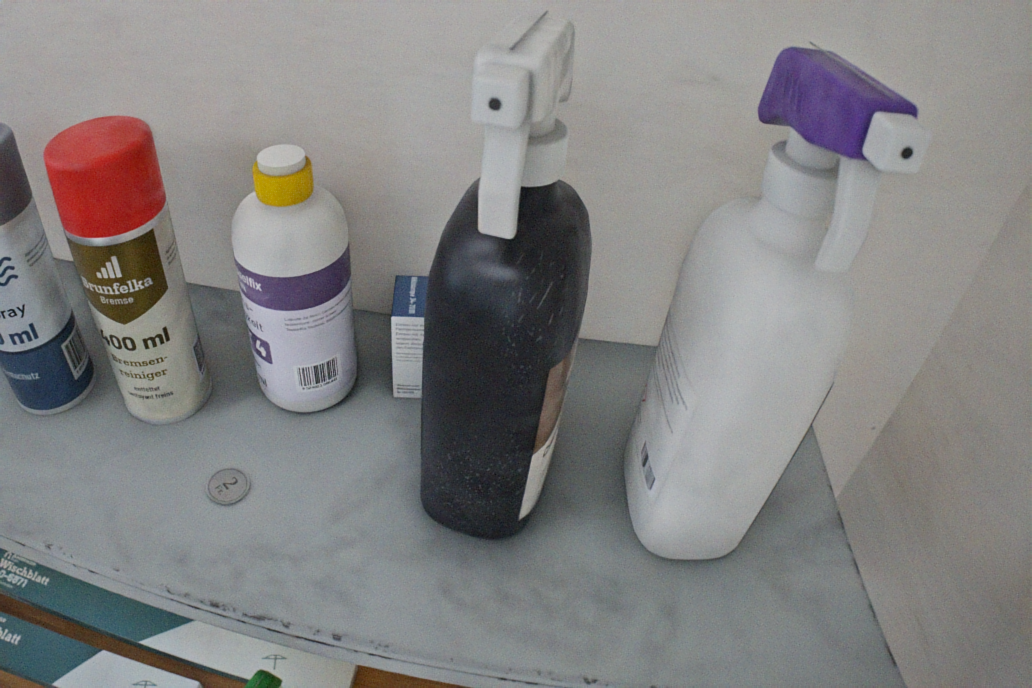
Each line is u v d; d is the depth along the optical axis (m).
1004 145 0.339
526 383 0.269
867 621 0.282
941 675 0.368
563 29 0.242
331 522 0.355
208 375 0.441
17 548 0.345
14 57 0.472
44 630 0.855
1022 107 0.325
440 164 0.440
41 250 0.379
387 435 0.412
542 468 0.318
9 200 0.347
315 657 0.852
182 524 0.350
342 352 0.412
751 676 0.265
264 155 0.363
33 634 0.848
